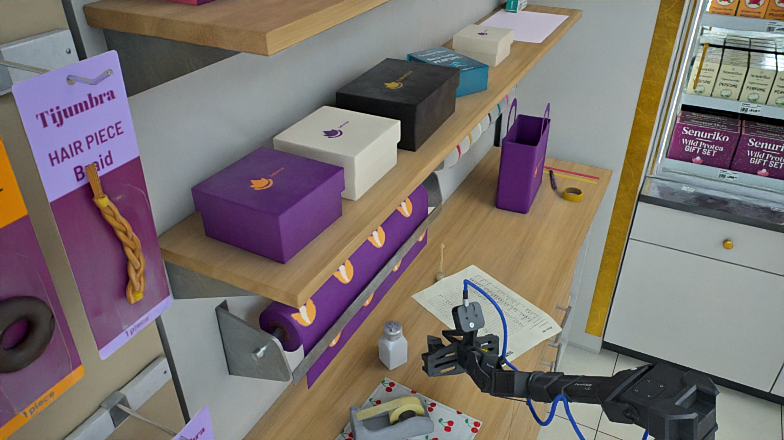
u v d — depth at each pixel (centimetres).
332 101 111.0
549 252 161.1
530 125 184.5
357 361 128.5
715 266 207.7
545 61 202.2
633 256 220.4
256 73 89.8
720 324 217.5
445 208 180.5
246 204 72.1
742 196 204.3
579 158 213.5
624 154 205.2
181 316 88.3
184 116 79.0
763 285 203.1
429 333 135.5
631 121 198.7
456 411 117.1
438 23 145.6
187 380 93.3
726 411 227.4
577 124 207.8
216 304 95.0
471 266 156.2
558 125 211.1
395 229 122.0
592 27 190.0
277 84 95.1
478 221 174.3
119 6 61.6
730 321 215.1
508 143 167.9
